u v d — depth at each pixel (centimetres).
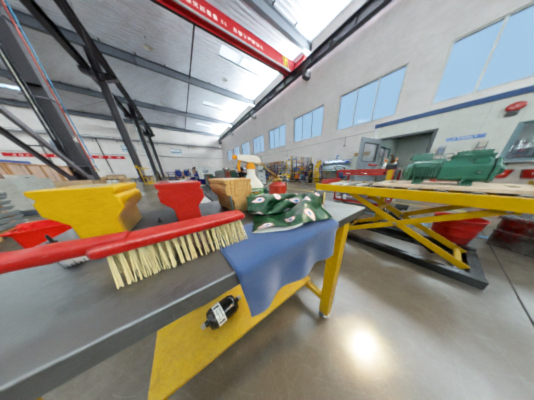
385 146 469.1
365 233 128.1
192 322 44.7
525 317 53.9
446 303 60.3
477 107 258.6
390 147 508.5
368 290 67.7
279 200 34.9
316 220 25.1
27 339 8.7
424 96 474.6
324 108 774.8
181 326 43.6
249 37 629.3
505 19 342.9
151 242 13.7
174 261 15.1
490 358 42.7
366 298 63.6
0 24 281.5
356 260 90.3
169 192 24.7
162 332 42.1
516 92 226.3
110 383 39.6
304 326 52.8
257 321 44.5
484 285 65.4
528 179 237.2
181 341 39.7
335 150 784.5
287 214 28.5
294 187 505.3
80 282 13.3
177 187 25.3
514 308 57.4
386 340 47.8
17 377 7.0
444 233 109.5
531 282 69.9
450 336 48.5
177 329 42.8
